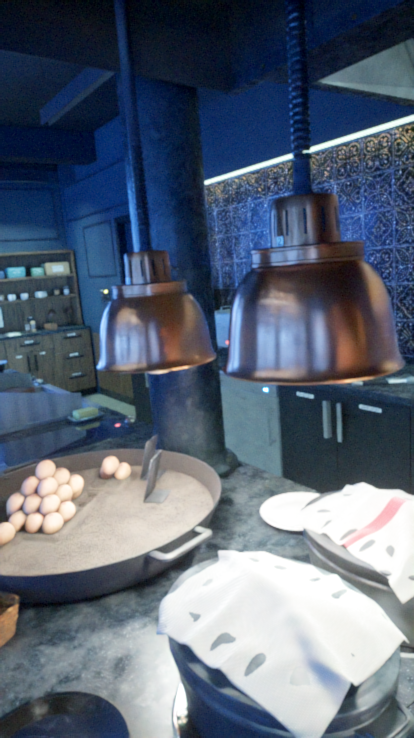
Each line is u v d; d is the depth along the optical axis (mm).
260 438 3276
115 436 2085
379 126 2864
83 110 4995
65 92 3411
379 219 3024
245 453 3436
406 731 576
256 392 3227
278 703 585
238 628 686
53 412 2379
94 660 877
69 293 7053
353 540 882
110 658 879
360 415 2584
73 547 1146
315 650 621
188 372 1529
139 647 899
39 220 6733
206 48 1392
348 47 1711
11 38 1116
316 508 1025
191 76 1376
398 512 902
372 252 3104
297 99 683
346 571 873
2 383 2991
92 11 1208
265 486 1504
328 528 920
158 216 1443
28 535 1200
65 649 909
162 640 911
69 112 5020
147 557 1031
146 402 4480
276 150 3580
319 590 744
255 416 3278
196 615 730
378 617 708
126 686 816
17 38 1123
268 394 3136
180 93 1400
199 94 4148
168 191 1429
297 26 667
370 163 3005
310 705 579
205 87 1405
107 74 3032
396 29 1603
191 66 1373
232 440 3531
